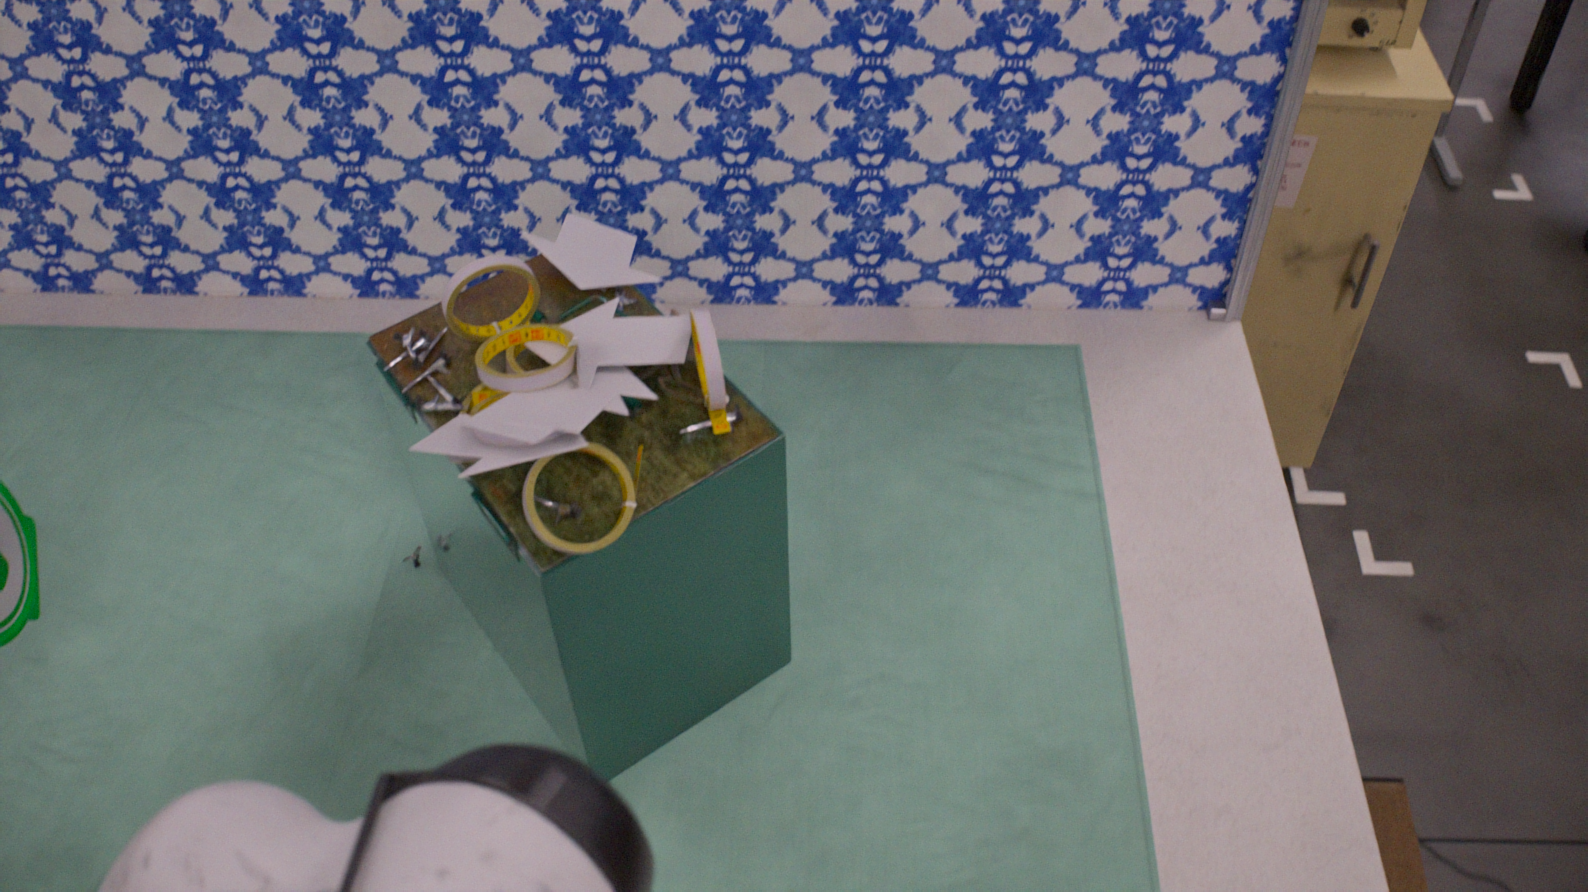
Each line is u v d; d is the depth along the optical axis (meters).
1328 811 1.160
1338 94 1.792
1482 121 3.160
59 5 1.409
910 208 1.551
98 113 1.509
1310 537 2.289
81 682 1.285
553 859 0.486
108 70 1.467
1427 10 3.532
